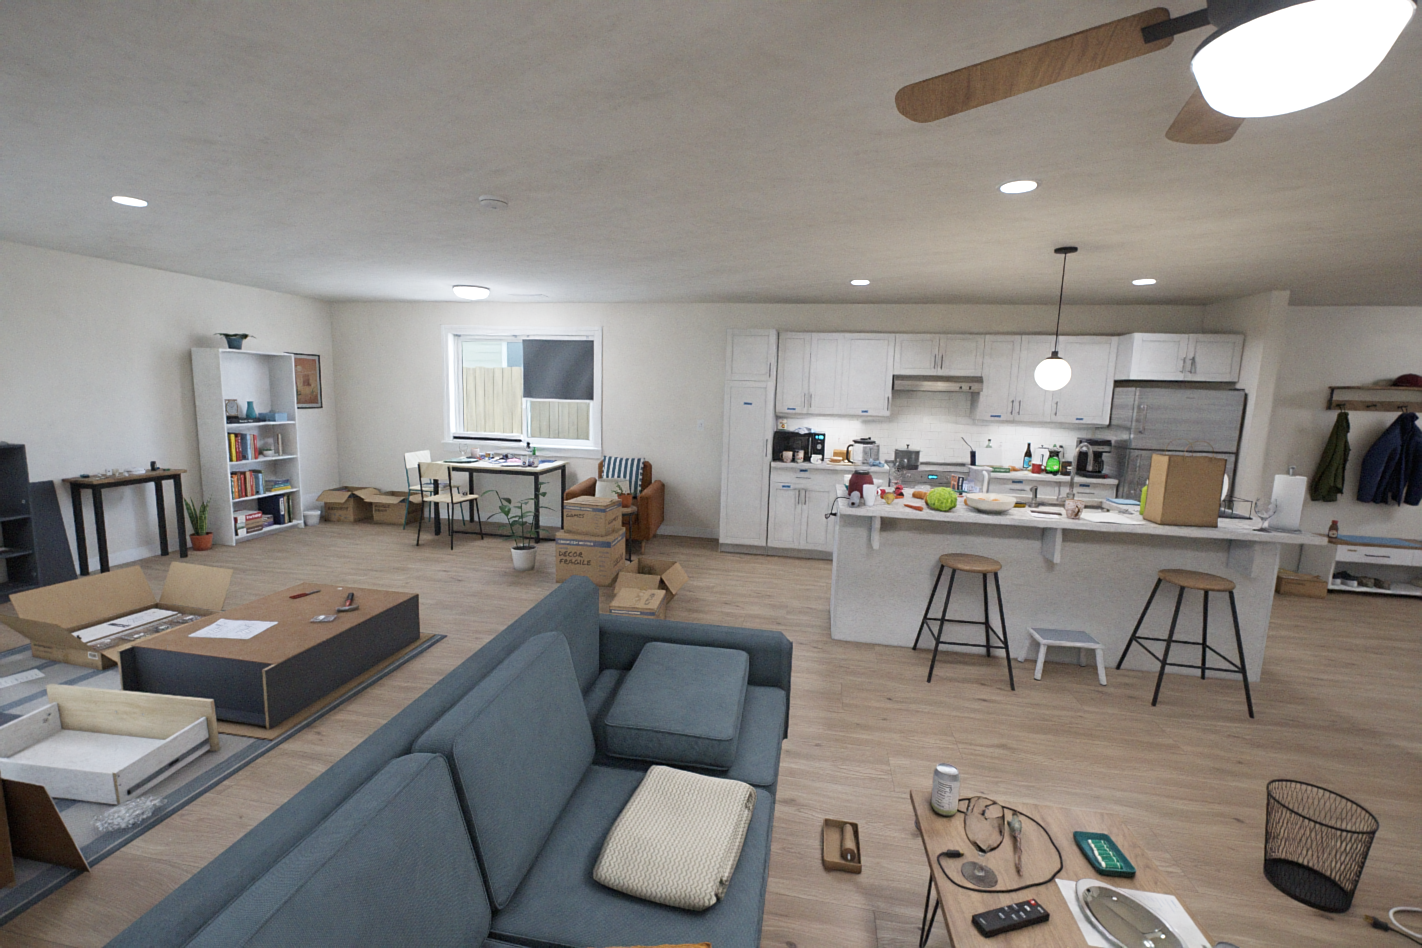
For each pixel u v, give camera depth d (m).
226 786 2.376
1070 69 1.184
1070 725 3.012
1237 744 2.888
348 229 3.661
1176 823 2.330
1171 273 4.192
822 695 3.236
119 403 5.032
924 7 1.409
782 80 1.758
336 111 2.051
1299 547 5.600
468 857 1.198
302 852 0.944
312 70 1.783
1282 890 2.011
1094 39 1.105
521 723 1.449
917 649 3.861
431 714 1.392
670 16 1.472
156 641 2.949
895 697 3.238
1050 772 2.626
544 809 1.466
